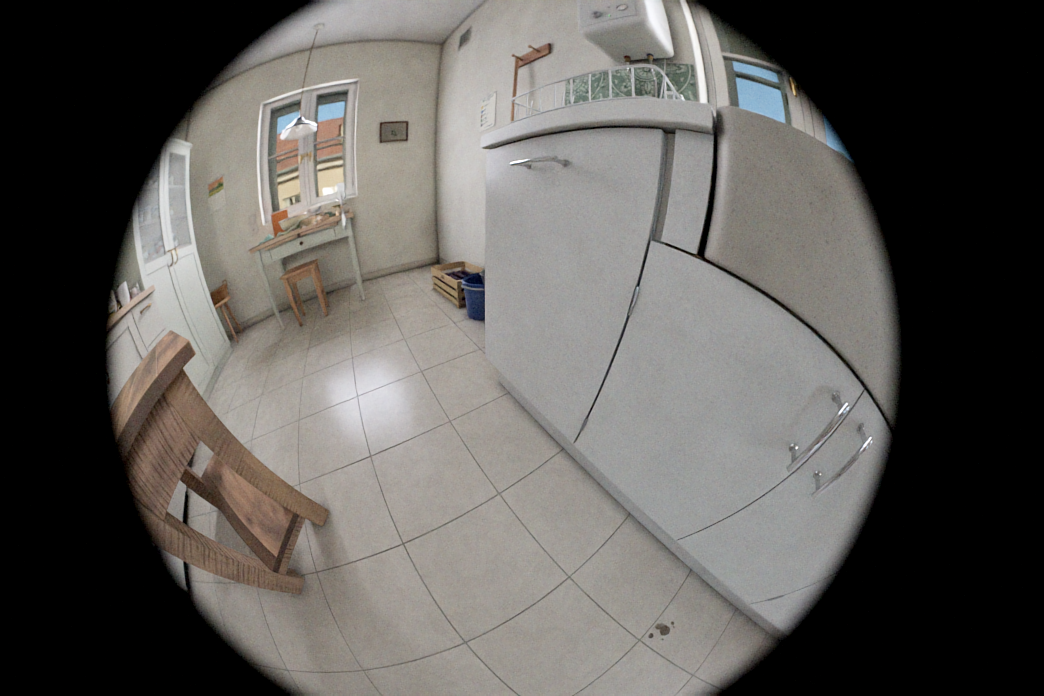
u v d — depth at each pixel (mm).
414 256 2326
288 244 1032
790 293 100
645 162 198
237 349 1060
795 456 96
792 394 117
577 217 337
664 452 328
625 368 367
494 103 889
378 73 770
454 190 1703
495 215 518
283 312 1582
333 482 542
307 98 566
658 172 192
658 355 303
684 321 250
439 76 1094
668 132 153
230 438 193
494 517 539
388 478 600
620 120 174
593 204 301
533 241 449
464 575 395
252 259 1135
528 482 631
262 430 608
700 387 250
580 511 547
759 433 166
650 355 316
